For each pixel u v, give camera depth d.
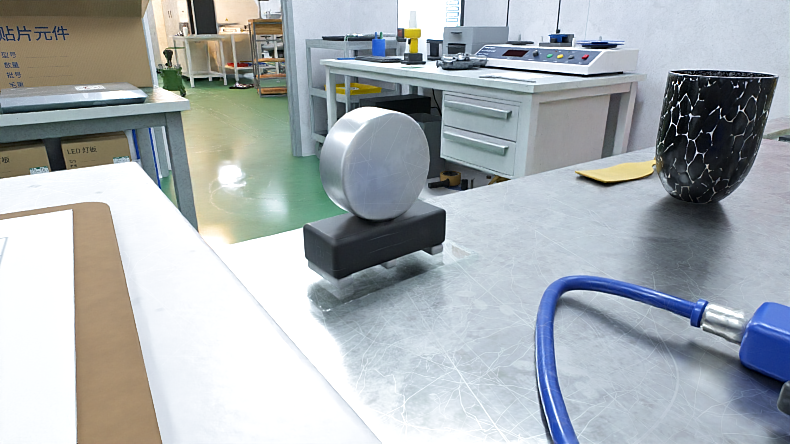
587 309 0.261
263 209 2.761
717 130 0.374
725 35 1.782
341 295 0.275
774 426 0.185
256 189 3.093
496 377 0.211
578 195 0.433
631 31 2.052
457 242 0.341
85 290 0.110
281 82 8.665
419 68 2.243
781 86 1.680
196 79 9.153
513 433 0.182
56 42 1.439
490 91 1.836
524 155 1.761
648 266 0.307
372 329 0.244
